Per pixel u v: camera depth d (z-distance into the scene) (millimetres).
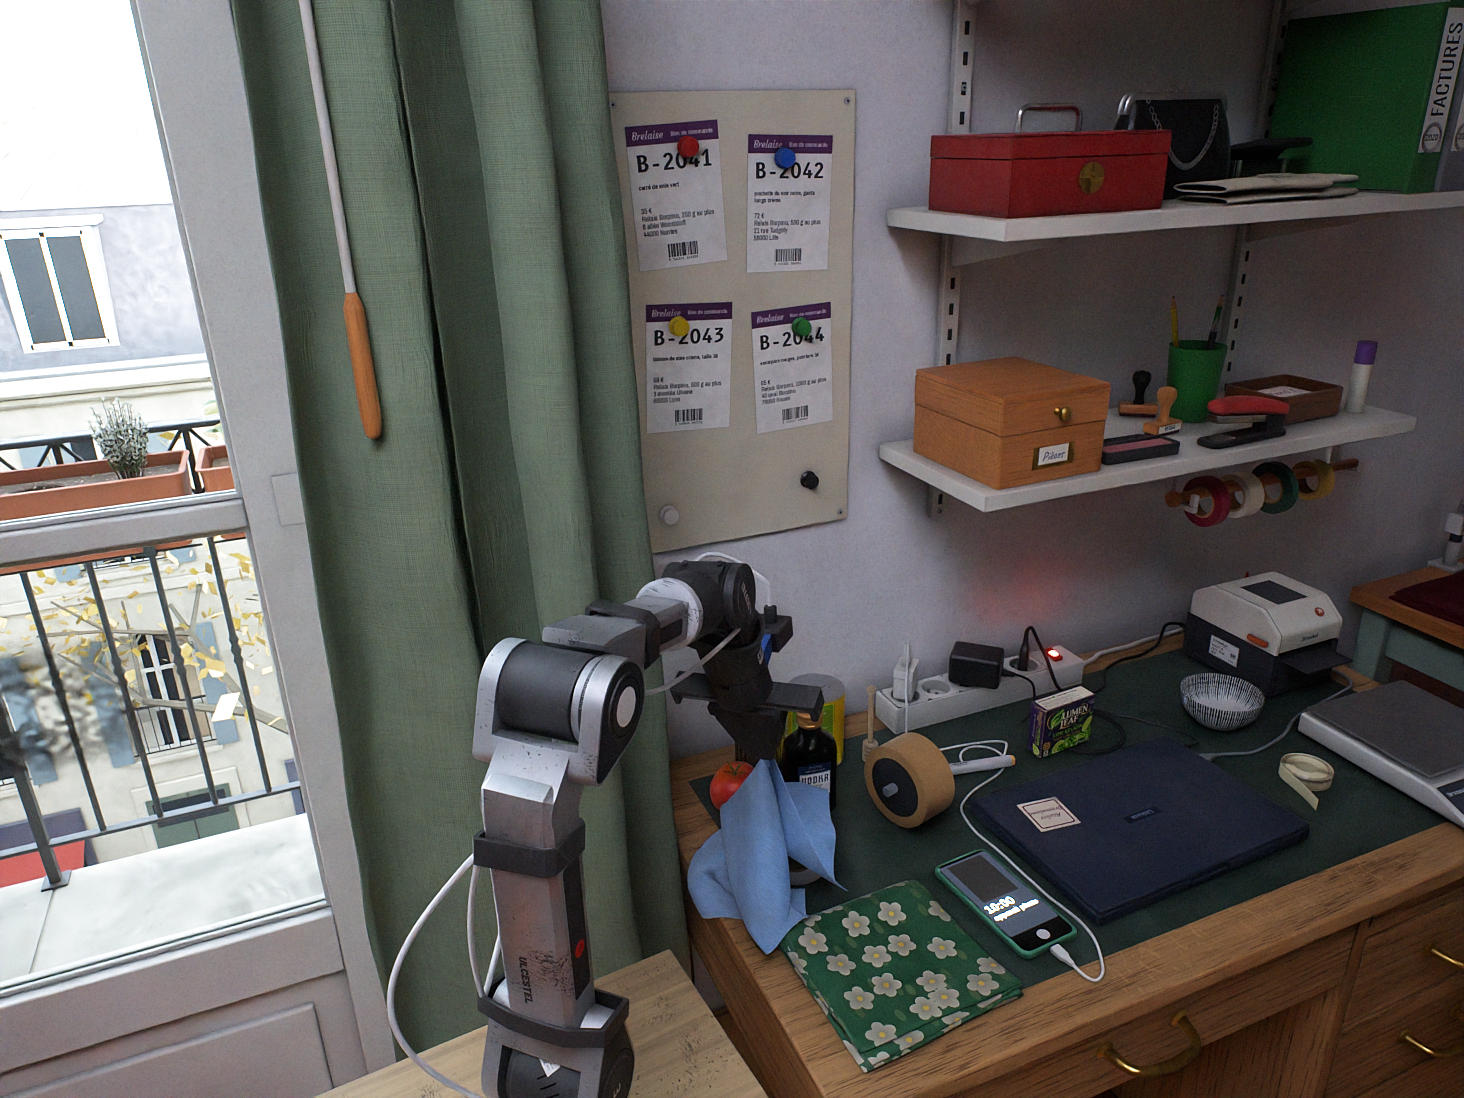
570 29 805
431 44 795
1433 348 1704
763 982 992
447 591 902
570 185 854
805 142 1147
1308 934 1045
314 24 738
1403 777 1232
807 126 1142
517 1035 703
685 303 1156
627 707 654
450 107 823
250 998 1266
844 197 1188
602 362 919
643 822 1137
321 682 1150
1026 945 1017
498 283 845
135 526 1027
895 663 1471
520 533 979
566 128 834
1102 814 1182
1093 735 1374
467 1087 859
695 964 1434
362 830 980
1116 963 1003
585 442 952
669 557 1265
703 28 1068
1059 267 1349
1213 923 1050
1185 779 1241
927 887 1109
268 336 1010
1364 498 1766
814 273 1206
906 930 1040
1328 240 1525
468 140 845
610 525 984
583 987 690
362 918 1274
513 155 791
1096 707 1439
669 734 1356
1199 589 1526
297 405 832
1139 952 1016
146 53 908
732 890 1094
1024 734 1381
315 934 1257
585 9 801
